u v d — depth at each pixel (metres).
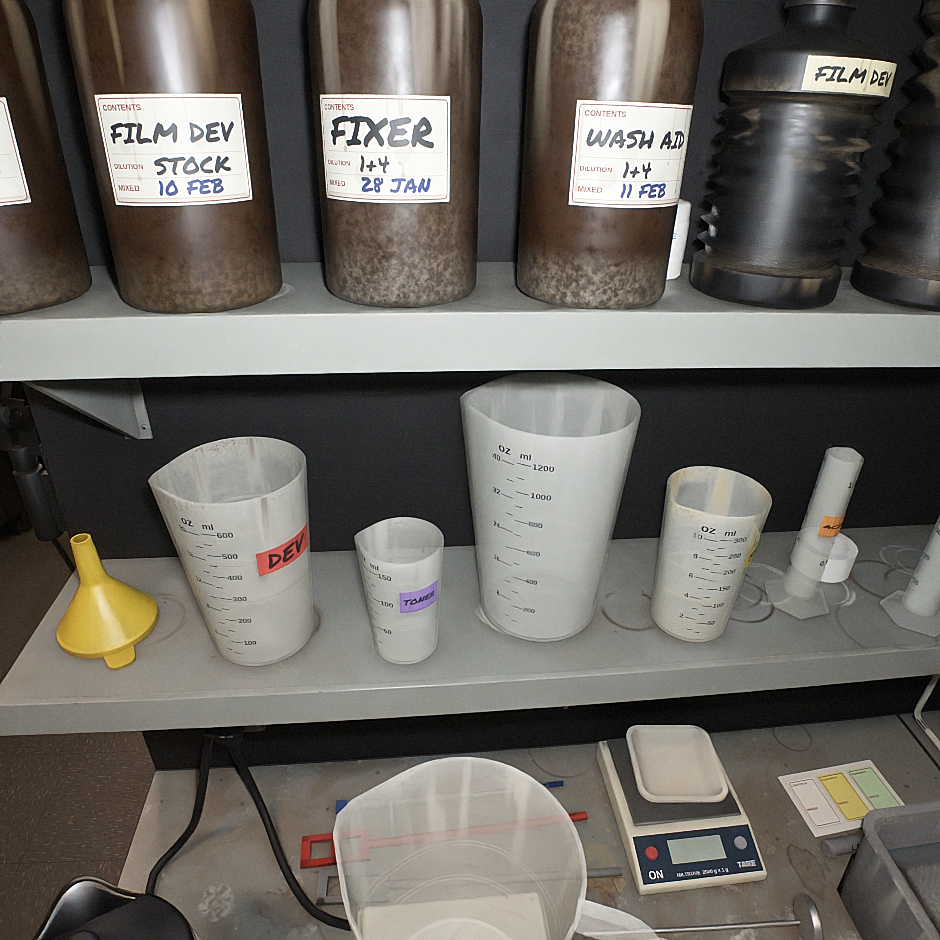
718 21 0.422
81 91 0.305
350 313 0.317
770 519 0.638
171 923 0.392
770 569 0.590
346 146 0.328
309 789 0.714
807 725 0.801
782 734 0.789
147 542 0.580
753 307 0.392
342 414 0.538
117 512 0.562
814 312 0.342
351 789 0.716
